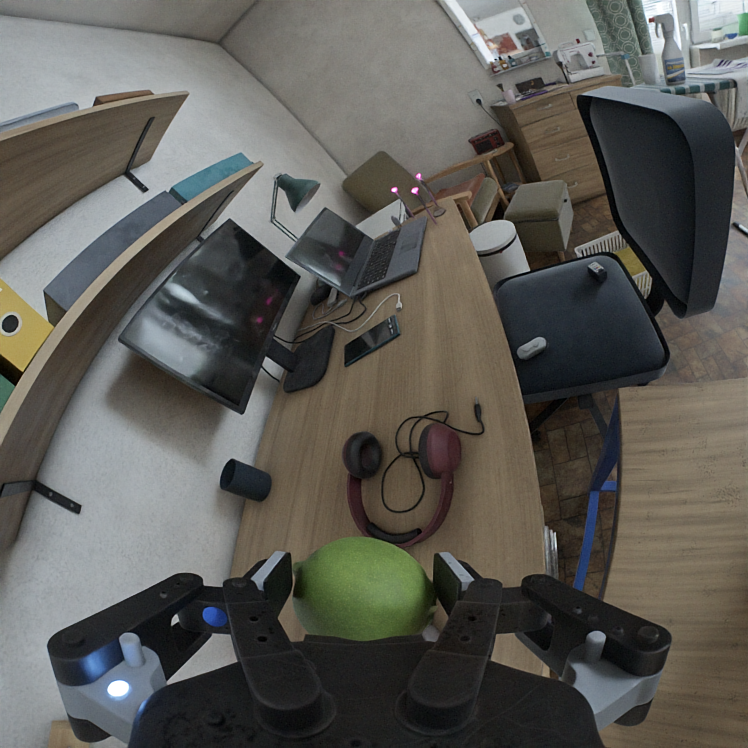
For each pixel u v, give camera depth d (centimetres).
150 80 46.1
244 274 63.2
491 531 27.5
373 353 60.3
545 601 5.4
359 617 7.8
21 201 15.4
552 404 88.1
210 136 76.7
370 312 71.1
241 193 88.4
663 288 37.9
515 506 27.5
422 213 91.1
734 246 54.8
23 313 13.4
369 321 68.9
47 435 23.3
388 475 40.7
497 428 34.6
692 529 12.8
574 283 63.4
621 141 26.0
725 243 16.3
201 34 63.5
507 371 38.3
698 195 14.6
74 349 24.2
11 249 18.8
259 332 61.4
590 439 81.1
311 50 101.8
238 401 50.9
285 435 63.6
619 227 51.1
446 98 131.3
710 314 61.1
